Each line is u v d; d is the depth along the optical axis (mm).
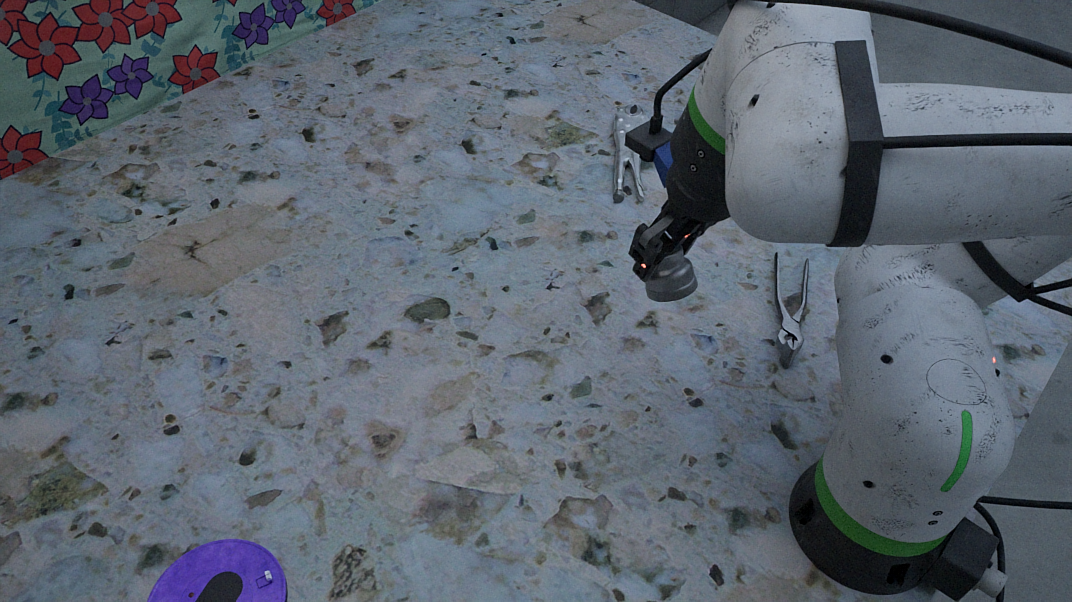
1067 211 492
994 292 770
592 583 819
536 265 1116
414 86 1393
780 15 556
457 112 1347
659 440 935
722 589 820
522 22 1549
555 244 1145
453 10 1569
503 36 1512
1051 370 1025
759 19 567
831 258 1147
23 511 849
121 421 926
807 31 539
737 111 545
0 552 819
